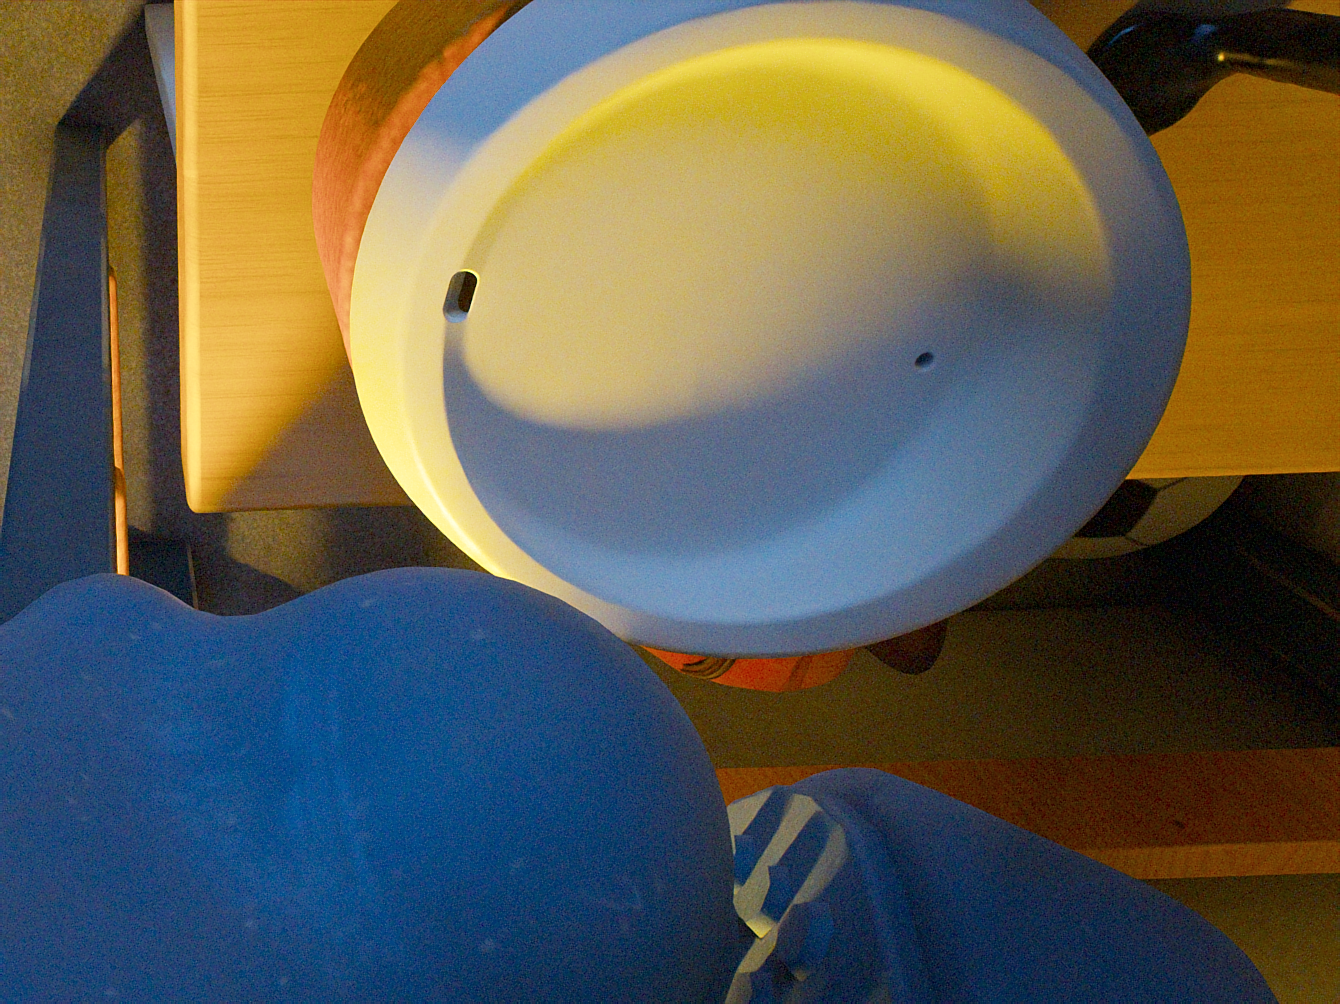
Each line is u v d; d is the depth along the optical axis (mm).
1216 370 277
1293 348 275
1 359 1070
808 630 154
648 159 141
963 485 150
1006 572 146
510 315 149
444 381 152
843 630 153
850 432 156
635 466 158
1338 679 975
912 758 1008
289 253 265
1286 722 1029
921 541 151
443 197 144
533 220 144
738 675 735
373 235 157
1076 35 247
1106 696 1067
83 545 411
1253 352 275
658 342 151
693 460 158
